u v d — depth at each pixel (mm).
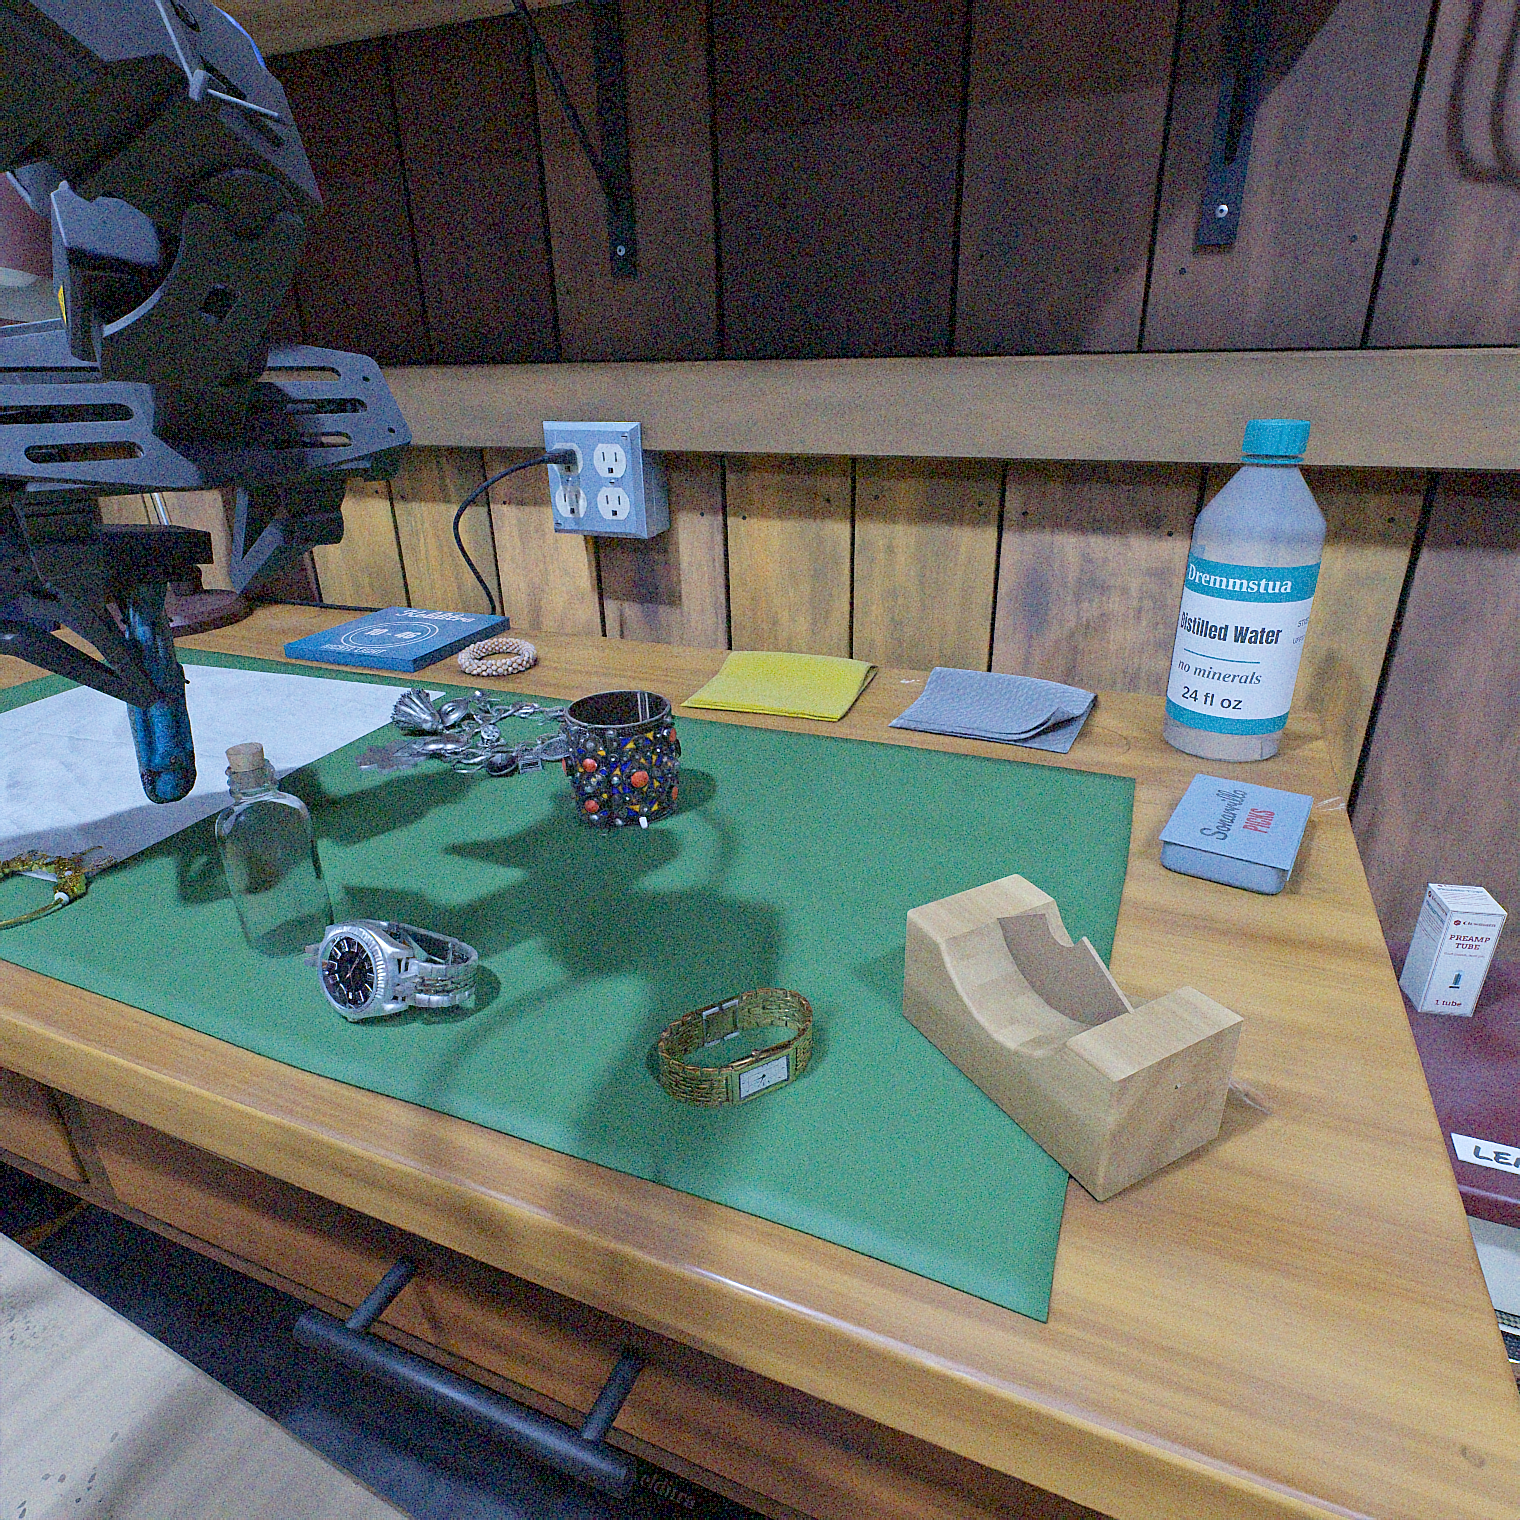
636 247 833
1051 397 708
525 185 850
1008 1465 272
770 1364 297
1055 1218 309
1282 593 586
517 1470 797
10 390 298
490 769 638
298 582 1146
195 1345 904
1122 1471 255
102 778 646
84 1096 418
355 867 529
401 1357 363
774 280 799
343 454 354
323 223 946
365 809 596
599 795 553
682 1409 367
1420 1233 303
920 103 710
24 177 318
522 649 878
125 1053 395
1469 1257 295
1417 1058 376
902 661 882
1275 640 598
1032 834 547
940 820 565
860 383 758
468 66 830
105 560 425
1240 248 668
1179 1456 246
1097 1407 256
